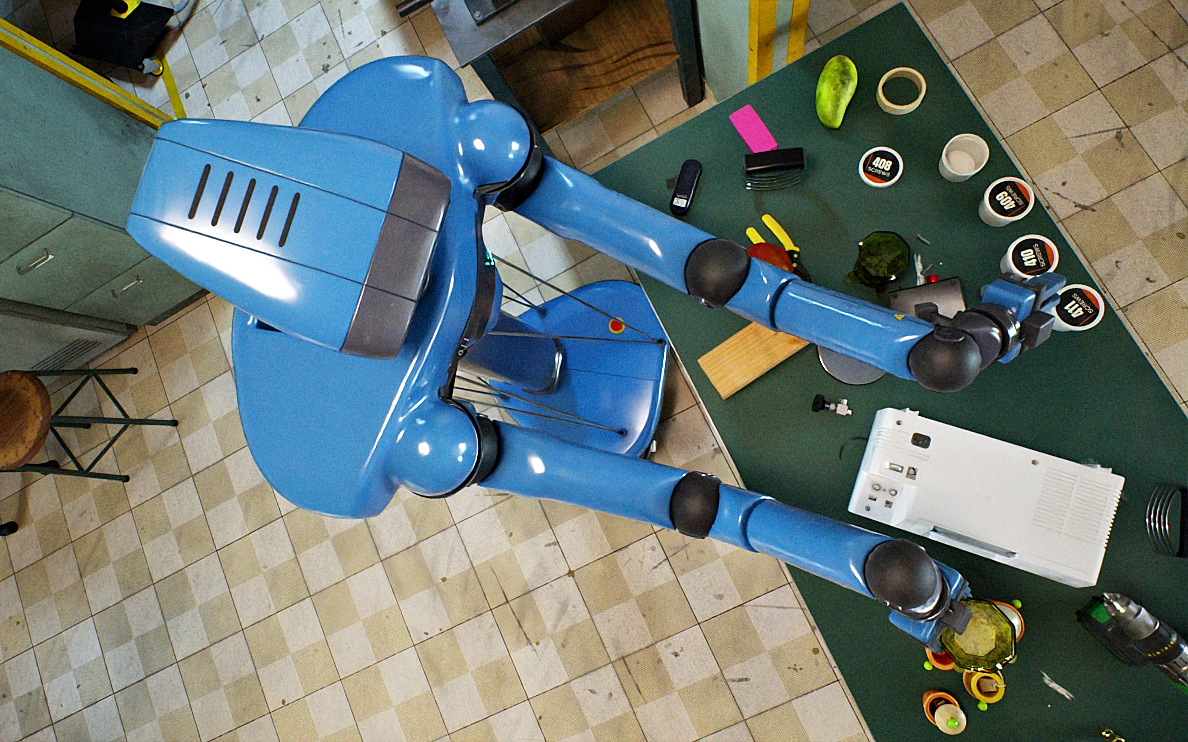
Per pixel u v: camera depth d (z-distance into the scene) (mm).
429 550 2306
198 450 2566
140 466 2616
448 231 880
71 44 2994
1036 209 1281
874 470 1162
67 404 2504
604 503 986
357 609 2337
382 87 933
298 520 2432
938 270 1307
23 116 1953
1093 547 1071
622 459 1004
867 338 803
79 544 2634
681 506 981
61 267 2127
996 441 1123
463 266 895
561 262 2334
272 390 907
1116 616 993
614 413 1949
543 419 1994
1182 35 1987
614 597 2148
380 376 873
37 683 2594
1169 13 2003
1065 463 1095
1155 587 1159
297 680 2353
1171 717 1130
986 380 1262
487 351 1440
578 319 2010
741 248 940
